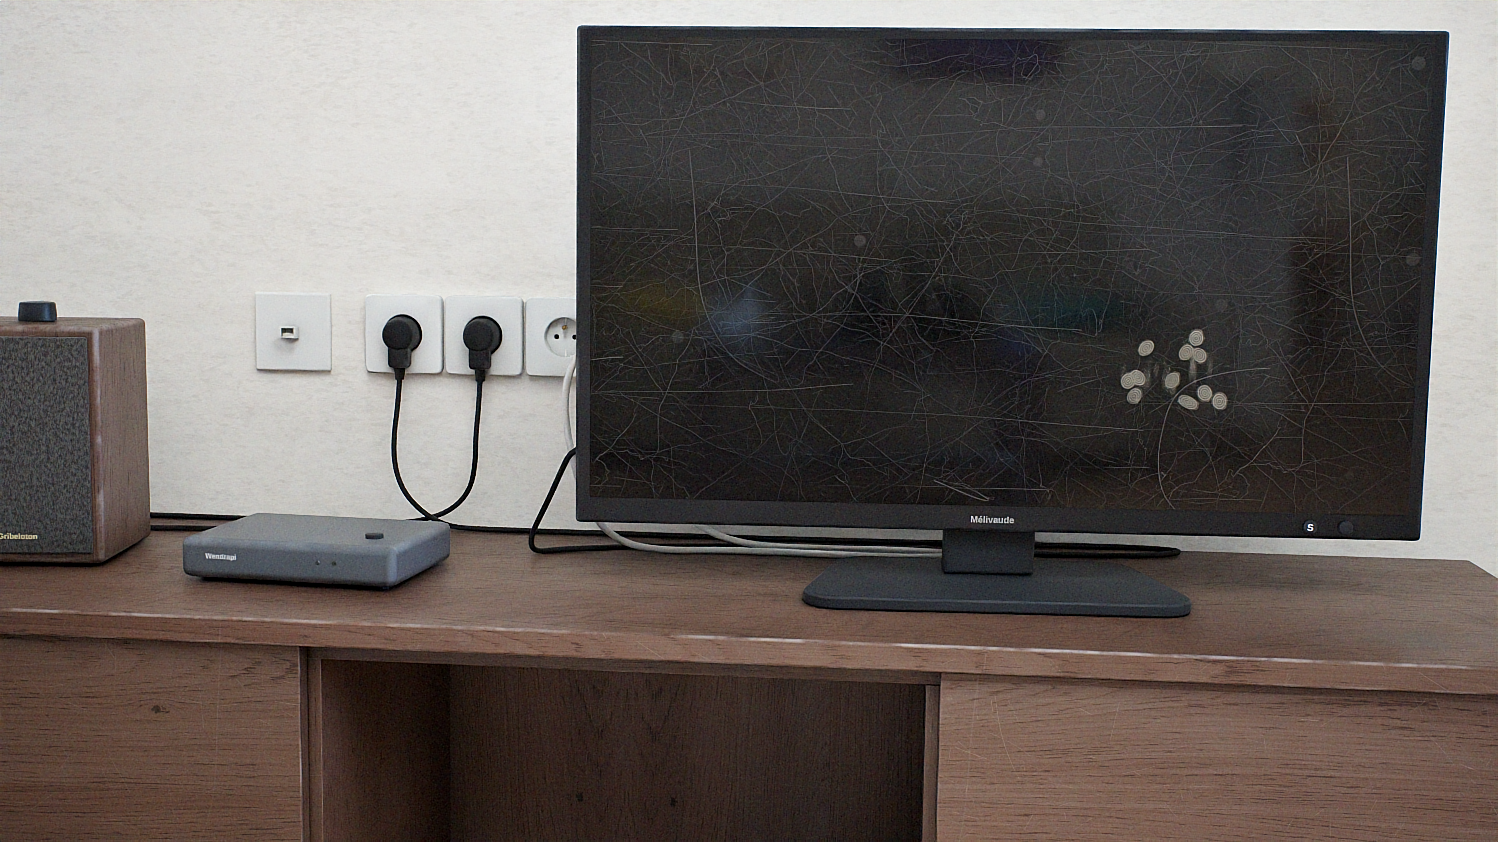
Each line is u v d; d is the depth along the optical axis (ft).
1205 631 4.450
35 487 5.017
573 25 5.646
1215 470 4.787
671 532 5.798
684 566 5.206
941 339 4.791
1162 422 4.781
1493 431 5.463
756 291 4.807
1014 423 4.806
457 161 5.739
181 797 4.582
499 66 5.688
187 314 5.903
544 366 5.746
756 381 4.835
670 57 4.748
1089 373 4.778
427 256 5.786
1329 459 4.765
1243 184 4.696
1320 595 4.909
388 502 5.897
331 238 5.816
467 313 5.756
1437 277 5.430
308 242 5.827
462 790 5.879
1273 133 4.676
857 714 5.695
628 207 4.801
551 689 5.804
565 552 5.402
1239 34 4.656
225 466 5.948
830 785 5.733
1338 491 4.774
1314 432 4.760
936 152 4.735
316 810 4.613
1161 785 4.285
